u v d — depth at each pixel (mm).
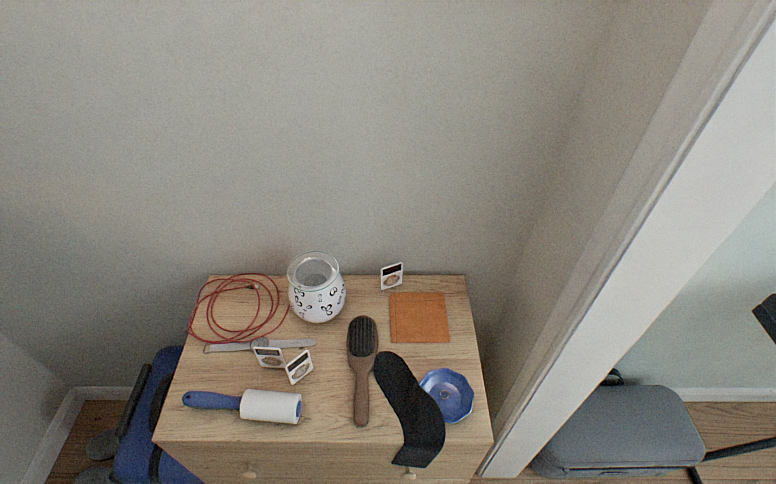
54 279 1057
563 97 688
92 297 1115
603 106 614
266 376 829
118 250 974
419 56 641
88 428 1521
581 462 1228
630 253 561
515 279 1030
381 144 758
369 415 775
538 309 877
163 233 931
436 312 925
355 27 610
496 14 595
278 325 904
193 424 764
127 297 1113
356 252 974
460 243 950
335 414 776
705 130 422
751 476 1395
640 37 524
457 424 762
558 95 686
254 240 946
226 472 897
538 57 640
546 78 665
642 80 520
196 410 782
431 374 811
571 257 722
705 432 1494
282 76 665
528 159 780
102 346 1312
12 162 789
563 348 754
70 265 1016
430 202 860
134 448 999
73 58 643
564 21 601
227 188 835
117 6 588
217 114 714
